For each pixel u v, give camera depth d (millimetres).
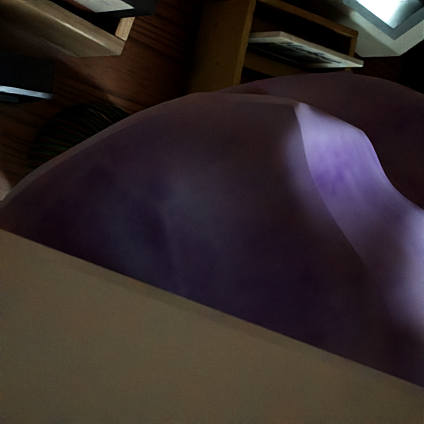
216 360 72
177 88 477
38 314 68
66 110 445
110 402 62
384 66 552
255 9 472
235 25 456
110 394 62
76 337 67
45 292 72
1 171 430
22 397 58
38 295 71
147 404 63
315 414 71
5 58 397
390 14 492
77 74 446
